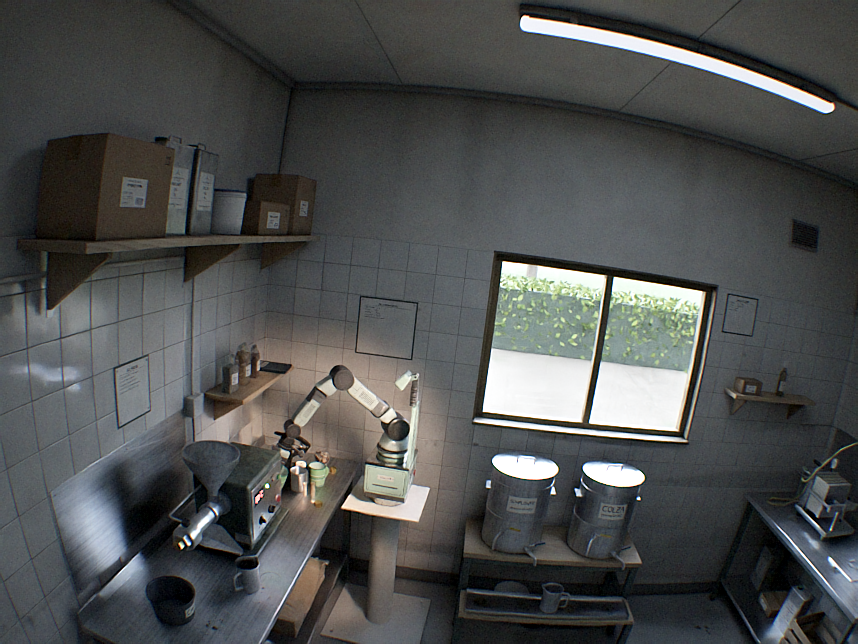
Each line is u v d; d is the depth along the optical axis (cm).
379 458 245.0
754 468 284.0
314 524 222.0
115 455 153.6
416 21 169.9
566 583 305.9
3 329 97.0
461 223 275.4
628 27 141.5
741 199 259.1
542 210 270.8
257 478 191.4
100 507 142.8
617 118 258.3
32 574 102.0
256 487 189.1
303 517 226.3
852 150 187.8
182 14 146.9
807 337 267.6
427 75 241.0
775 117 189.3
